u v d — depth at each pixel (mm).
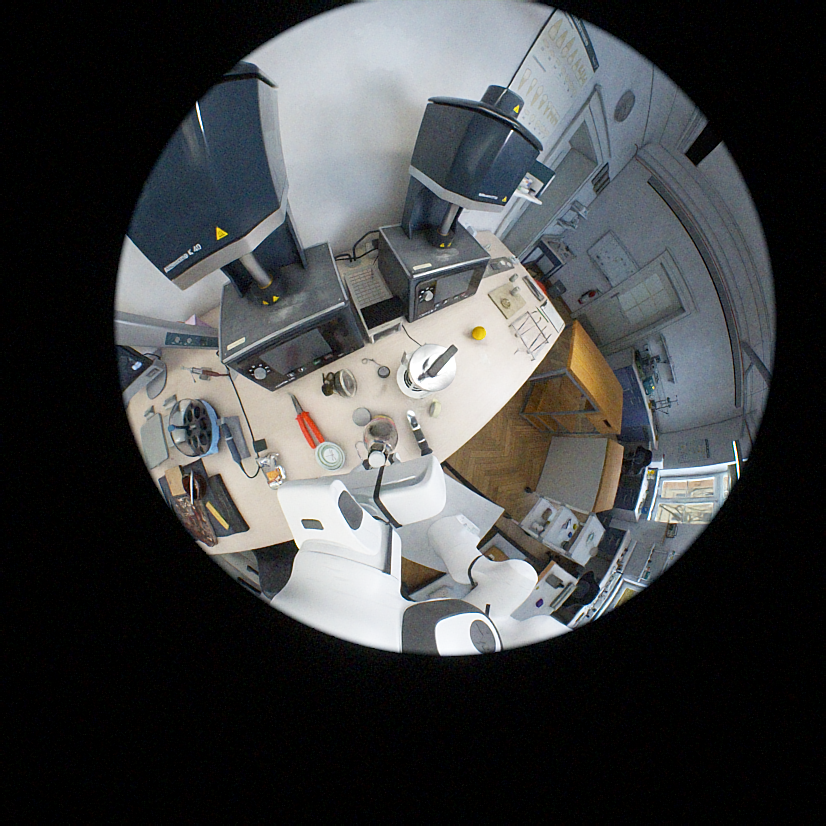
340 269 624
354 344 468
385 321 494
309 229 462
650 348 1649
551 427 1384
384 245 512
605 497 627
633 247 1500
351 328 422
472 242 641
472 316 753
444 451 463
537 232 1838
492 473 1222
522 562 115
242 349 203
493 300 835
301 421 337
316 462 310
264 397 321
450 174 267
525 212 1818
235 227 83
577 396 1418
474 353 671
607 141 531
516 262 1099
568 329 2699
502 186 304
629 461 1220
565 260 1980
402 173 494
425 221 534
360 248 710
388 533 69
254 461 209
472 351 672
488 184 282
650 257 1310
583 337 1013
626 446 1738
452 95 252
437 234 517
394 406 483
